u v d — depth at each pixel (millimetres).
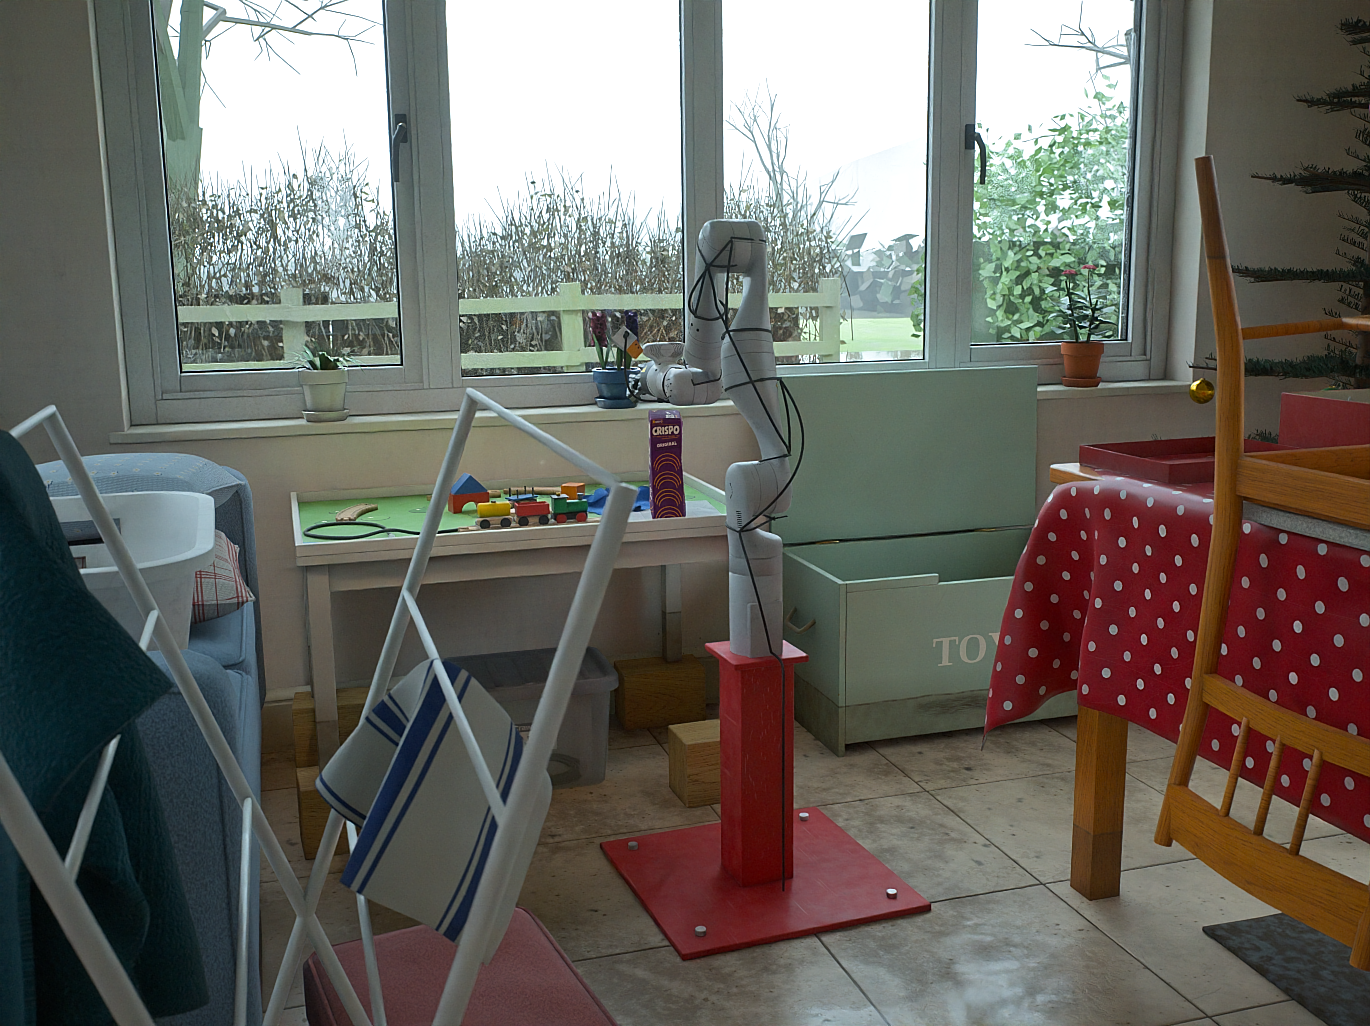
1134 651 2063
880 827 2647
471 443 3125
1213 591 1764
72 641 757
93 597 778
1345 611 1653
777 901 2322
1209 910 2294
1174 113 3647
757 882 2383
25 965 773
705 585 3358
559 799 2805
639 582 3306
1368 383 3214
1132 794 2791
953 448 3429
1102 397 3601
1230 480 1734
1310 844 2543
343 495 3018
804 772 2935
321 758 2527
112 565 1777
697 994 2055
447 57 3075
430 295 3153
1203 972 2097
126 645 778
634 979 2100
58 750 731
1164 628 1994
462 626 3194
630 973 2118
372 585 2512
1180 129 3653
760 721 2331
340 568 2489
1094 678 2126
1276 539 1752
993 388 3439
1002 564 3499
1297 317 3741
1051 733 3153
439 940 1647
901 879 2398
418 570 1182
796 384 3280
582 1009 1495
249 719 1698
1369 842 1636
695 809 2745
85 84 2764
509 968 1591
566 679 679
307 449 3019
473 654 3214
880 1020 1978
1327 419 2270
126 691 758
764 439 2309
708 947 2170
